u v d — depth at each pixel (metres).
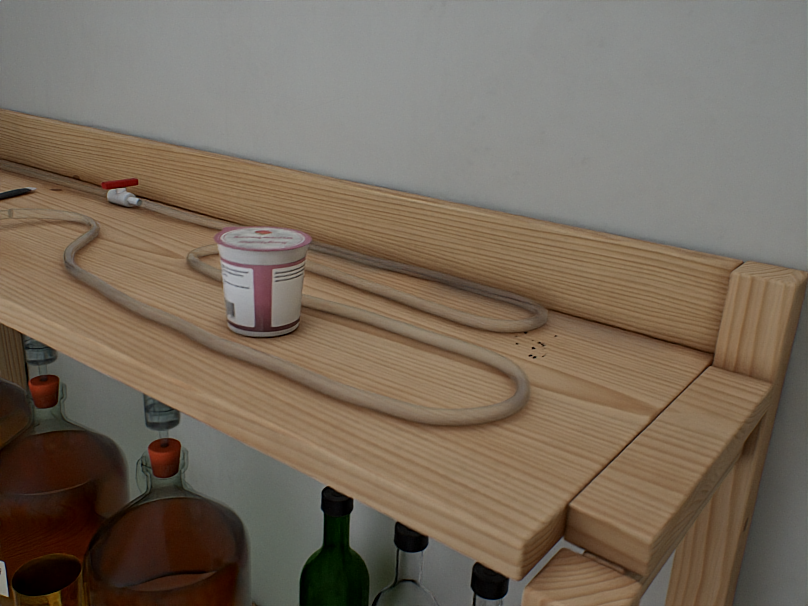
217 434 1.019
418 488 0.380
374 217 0.733
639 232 0.609
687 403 0.489
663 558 0.425
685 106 0.567
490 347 0.558
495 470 0.400
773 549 0.604
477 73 0.663
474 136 0.679
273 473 0.966
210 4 0.841
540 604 0.345
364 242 0.748
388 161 0.743
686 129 0.570
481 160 0.681
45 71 1.064
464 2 0.655
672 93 0.570
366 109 0.745
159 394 0.493
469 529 0.360
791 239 0.545
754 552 0.614
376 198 0.726
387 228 0.726
